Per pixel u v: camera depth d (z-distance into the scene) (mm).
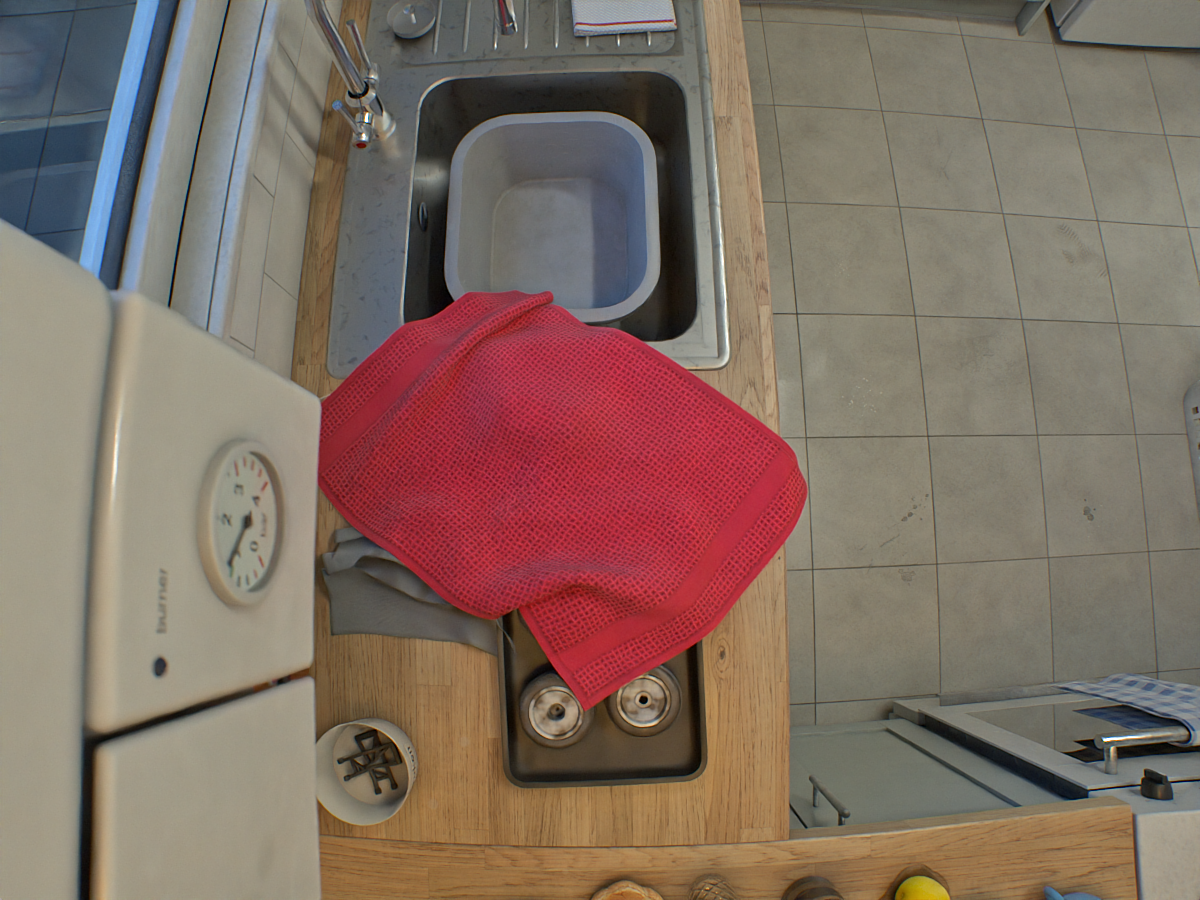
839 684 1655
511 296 957
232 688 205
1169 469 1720
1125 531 1696
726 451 834
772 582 811
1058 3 1898
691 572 788
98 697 146
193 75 691
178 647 177
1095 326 1792
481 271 1020
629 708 767
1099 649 1647
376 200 900
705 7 947
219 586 196
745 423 839
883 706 1643
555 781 760
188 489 186
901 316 1805
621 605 763
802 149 1893
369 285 880
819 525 1721
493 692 797
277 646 237
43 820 123
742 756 779
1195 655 1634
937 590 1688
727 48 933
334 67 944
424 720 793
